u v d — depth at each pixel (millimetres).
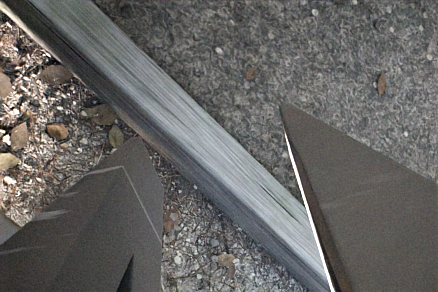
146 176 92
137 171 89
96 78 1278
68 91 1303
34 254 68
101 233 75
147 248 88
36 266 66
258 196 1383
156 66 1305
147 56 1299
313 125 83
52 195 1251
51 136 1269
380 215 62
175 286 1356
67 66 1300
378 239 58
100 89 1304
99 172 83
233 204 1397
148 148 1377
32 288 63
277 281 1491
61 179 1266
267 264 1483
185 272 1374
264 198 1391
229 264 1429
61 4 1219
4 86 1234
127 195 84
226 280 1422
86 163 1297
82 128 1306
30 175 1235
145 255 87
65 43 1234
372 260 56
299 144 79
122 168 84
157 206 95
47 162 1253
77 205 76
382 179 67
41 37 1264
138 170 89
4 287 64
